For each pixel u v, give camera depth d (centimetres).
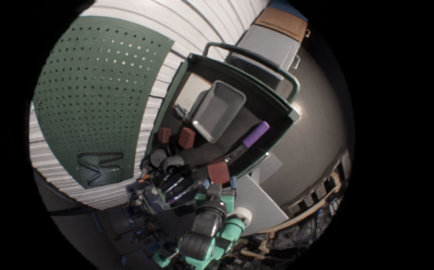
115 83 26.7
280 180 71.7
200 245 5.8
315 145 41.7
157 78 40.9
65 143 18.8
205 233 8.0
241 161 28.2
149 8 10.8
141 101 41.7
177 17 19.5
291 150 64.8
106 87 24.9
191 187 37.6
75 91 14.6
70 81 10.5
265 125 21.3
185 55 37.6
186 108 42.0
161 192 68.7
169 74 43.7
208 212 11.1
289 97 16.5
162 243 413.0
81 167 33.9
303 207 37.6
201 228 8.7
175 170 43.1
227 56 52.9
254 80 20.8
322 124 33.2
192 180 44.1
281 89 65.9
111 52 16.7
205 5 16.0
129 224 438.2
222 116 30.7
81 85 15.7
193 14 20.1
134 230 419.2
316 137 40.7
